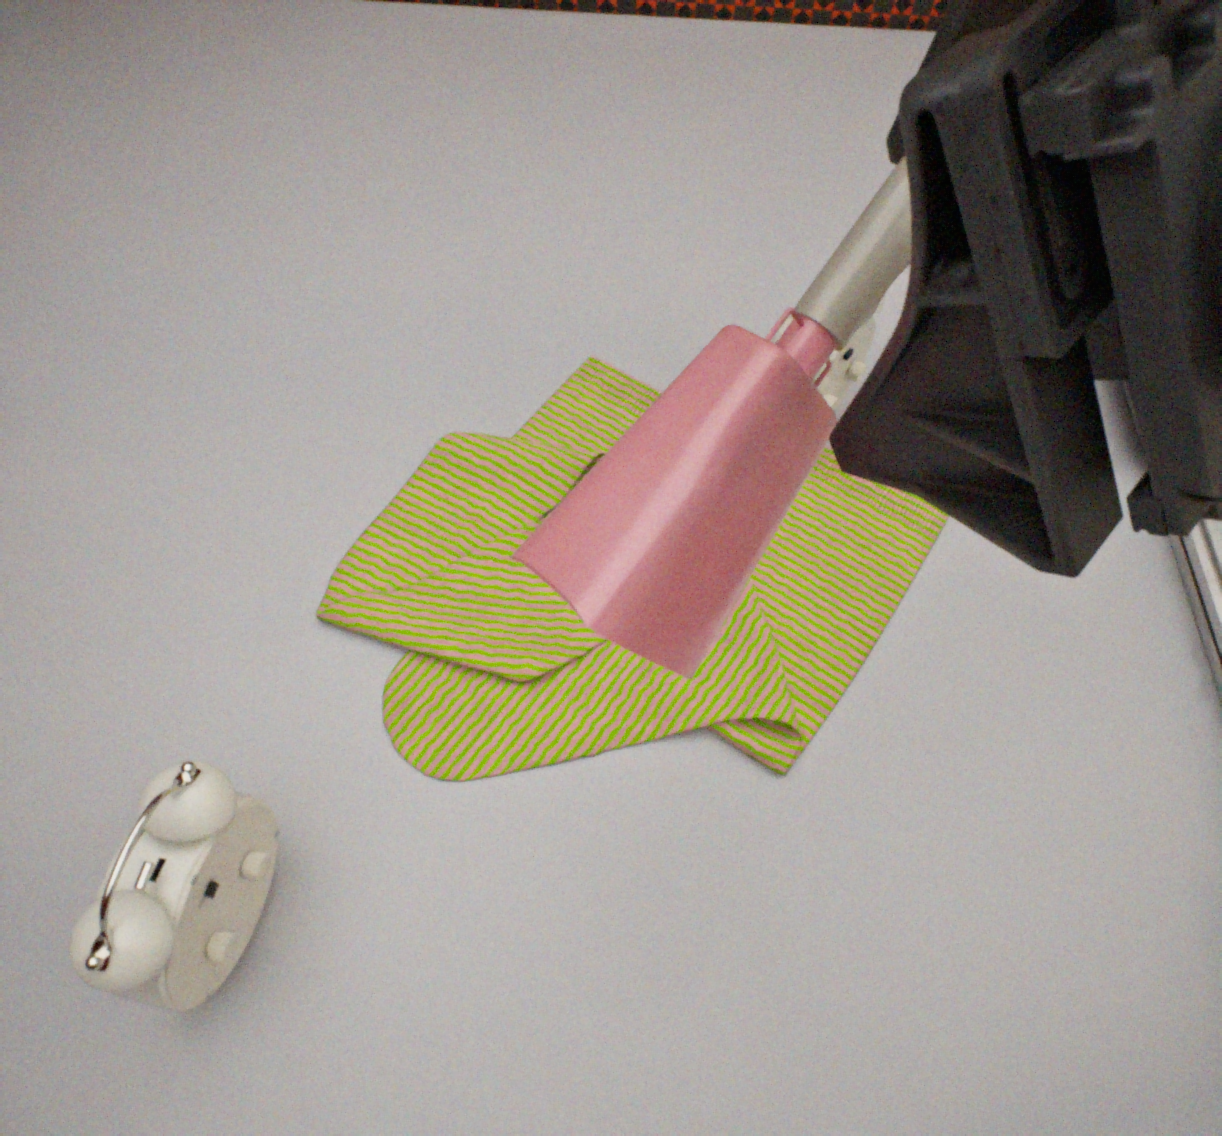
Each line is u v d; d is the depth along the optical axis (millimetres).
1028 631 575
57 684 527
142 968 362
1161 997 474
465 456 605
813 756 528
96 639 542
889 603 577
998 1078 452
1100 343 236
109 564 566
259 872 428
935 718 543
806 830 507
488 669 533
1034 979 475
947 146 150
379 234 719
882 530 604
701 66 846
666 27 874
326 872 484
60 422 617
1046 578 595
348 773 510
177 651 541
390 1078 439
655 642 283
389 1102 435
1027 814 518
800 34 879
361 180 748
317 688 534
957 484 228
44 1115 425
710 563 285
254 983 457
